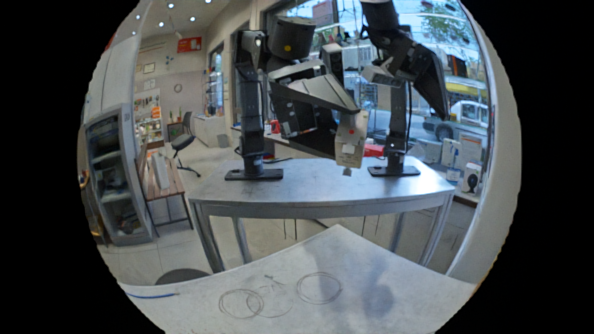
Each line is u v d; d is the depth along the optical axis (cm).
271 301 27.3
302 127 30.8
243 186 61.7
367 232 144.2
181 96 603.3
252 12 320.7
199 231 56.6
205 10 427.0
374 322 20.9
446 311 15.5
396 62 26.6
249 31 51.0
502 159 23.0
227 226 193.6
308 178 66.8
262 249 163.1
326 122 30.9
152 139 439.3
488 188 27.3
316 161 82.6
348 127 21.6
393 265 33.2
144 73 490.2
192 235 173.1
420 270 29.8
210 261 60.2
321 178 66.5
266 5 280.8
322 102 21.2
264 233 185.3
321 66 25.2
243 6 347.5
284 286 30.9
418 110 130.4
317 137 30.3
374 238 139.4
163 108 572.6
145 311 13.9
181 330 15.4
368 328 19.9
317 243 42.6
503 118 21.1
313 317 23.9
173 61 538.9
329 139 29.7
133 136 168.4
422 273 28.8
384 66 32.9
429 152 138.8
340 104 21.1
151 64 498.4
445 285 23.0
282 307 26.1
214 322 20.7
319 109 28.6
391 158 65.7
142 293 19.7
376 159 82.8
